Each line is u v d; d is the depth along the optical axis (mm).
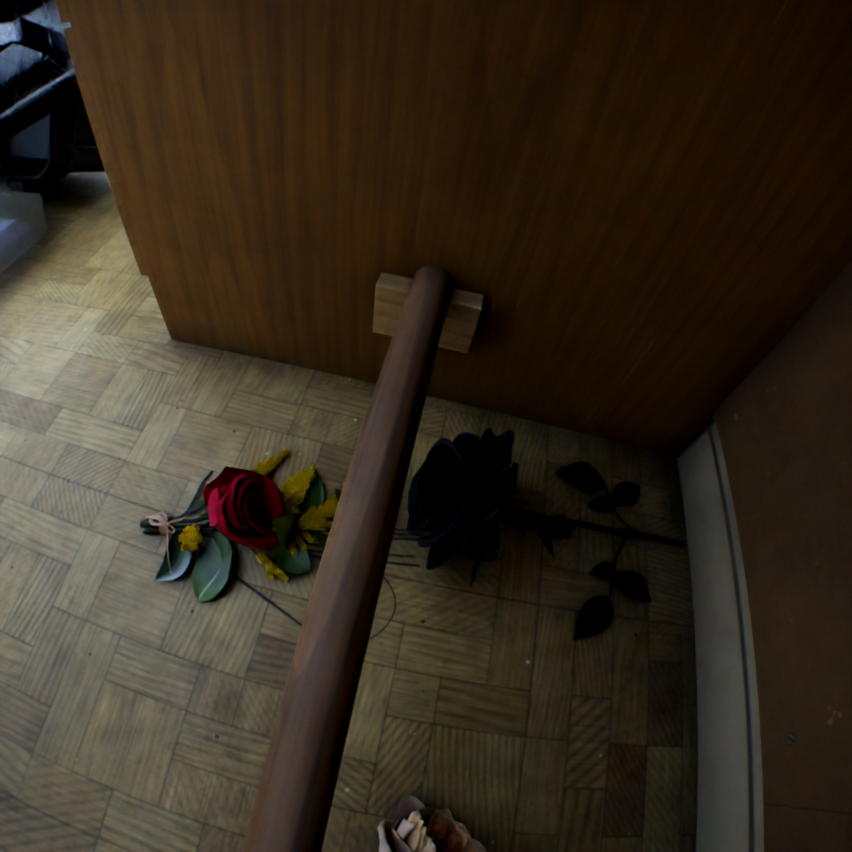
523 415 491
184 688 297
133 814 238
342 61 233
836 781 182
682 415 442
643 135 240
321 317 423
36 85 430
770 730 245
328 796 161
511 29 206
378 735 305
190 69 240
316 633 194
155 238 366
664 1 176
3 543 323
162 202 333
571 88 227
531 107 242
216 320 447
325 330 436
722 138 227
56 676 277
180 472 397
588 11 190
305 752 163
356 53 228
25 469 366
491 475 339
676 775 307
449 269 356
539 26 202
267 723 296
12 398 405
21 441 380
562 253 325
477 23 206
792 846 189
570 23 197
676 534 442
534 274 345
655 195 270
